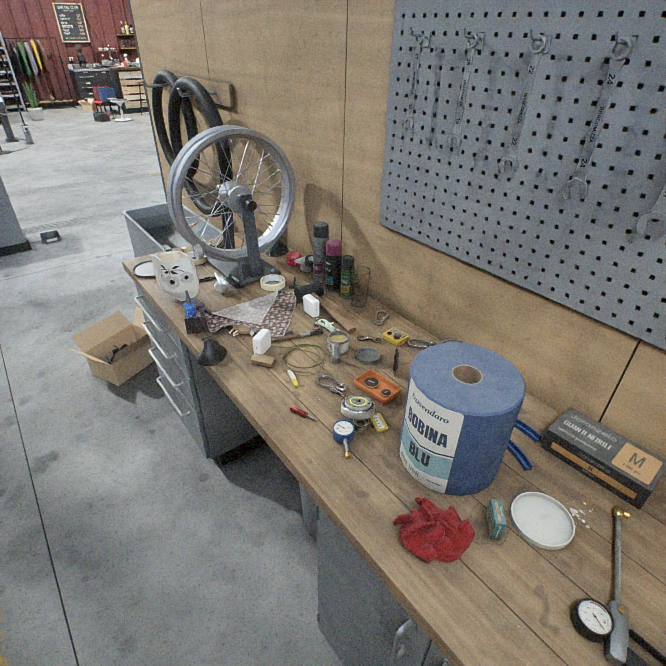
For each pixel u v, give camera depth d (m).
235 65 1.963
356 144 1.515
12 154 7.308
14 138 8.099
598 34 0.846
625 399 1.064
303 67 1.600
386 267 1.607
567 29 0.885
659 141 0.827
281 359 1.377
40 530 1.835
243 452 2.177
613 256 0.963
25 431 2.286
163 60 2.572
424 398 0.886
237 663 1.460
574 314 1.096
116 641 1.504
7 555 1.743
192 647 1.495
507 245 1.164
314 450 1.080
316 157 1.718
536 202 1.061
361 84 1.403
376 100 1.376
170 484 2.037
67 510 1.915
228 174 2.030
